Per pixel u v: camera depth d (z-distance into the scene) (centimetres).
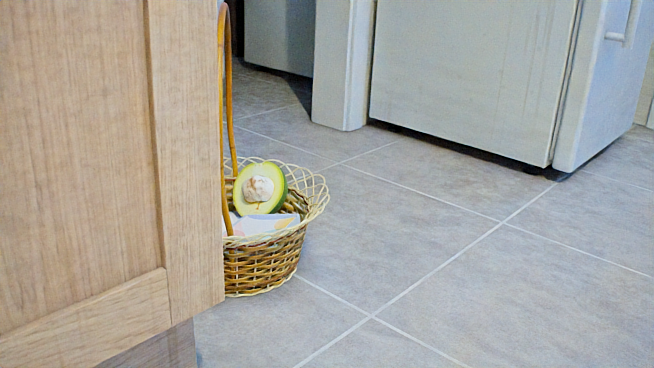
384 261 100.6
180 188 53.1
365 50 160.0
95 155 46.3
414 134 166.3
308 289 91.7
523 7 128.3
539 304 90.0
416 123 157.2
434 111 152.3
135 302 53.1
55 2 40.0
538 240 109.9
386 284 94.0
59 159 44.0
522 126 136.6
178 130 51.0
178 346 68.3
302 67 211.3
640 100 187.1
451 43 143.3
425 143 159.4
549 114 131.3
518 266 100.7
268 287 90.2
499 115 139.9
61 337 48.0
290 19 208.7
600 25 118.3
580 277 97.9
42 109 41.8
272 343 79.1
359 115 167.1
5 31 38.0
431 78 150.1
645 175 144.8
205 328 81.3
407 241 107.6
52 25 40.4
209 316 84.0
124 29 44.8
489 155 152.9
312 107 172.7
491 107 140.8
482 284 95.0
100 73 44.5
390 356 77.6
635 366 76.6
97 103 45.1
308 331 81.9
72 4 41.0
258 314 85.0
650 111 184.2
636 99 163.3
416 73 152.8
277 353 77.2
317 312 86.2
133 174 49.7
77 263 48.0
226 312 85.1
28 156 42.0
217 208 57.5
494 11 133.2
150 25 45.6
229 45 97.5
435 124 153.2
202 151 53.8
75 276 48.2
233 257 83.2
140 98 47.9
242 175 101.5
